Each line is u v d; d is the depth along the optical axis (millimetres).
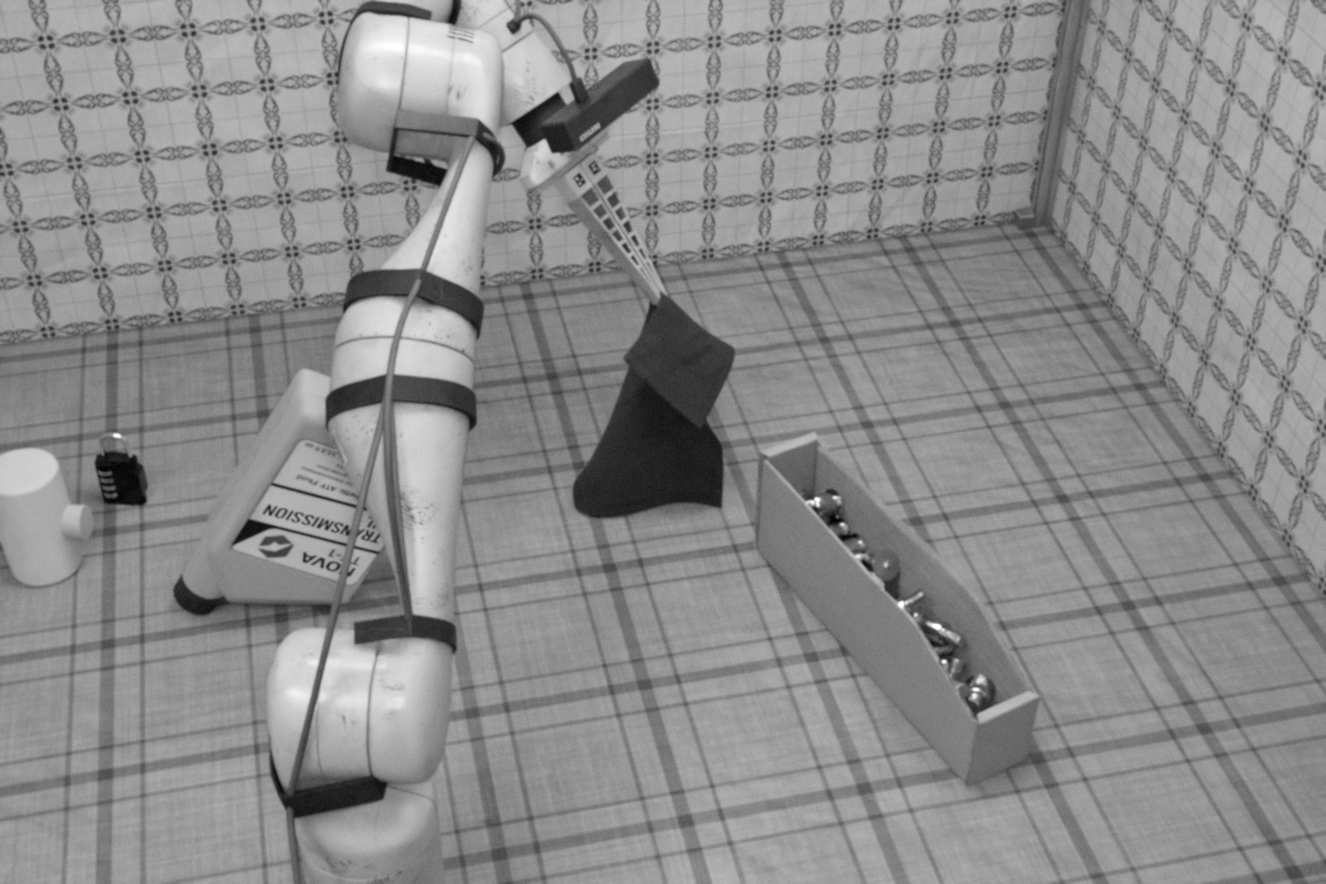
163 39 1709
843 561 1489
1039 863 1370
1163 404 1816
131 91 1735
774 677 1517
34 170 1763
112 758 1441
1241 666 1533
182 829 1387
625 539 1650
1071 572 1622
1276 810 1413
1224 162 1669
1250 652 1546
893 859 1371
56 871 1356
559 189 1514
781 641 1550
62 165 1767
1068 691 1508
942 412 1803
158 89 1740
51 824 1390
